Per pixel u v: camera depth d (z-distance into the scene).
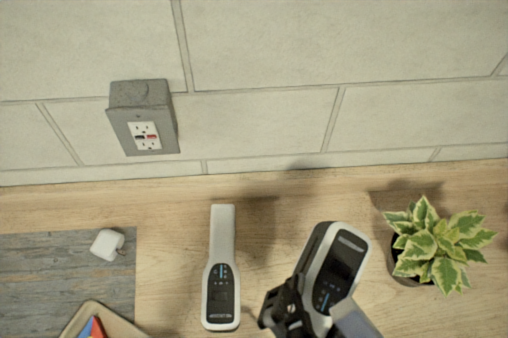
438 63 0.656
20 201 0.925
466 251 0.793
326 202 0.980
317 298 0.580
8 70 0.613
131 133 0.670
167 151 0.723
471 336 0.877
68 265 0.926
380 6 0.553
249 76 0.655
